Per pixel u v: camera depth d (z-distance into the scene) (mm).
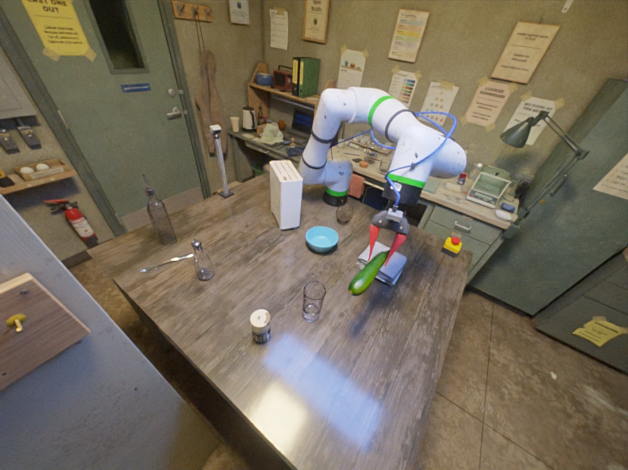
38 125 1462
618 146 1275
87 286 1830
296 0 2112
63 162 1543
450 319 906
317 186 1547
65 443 467
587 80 1466
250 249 1058
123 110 1775
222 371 685
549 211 1577
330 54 2185
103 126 1720
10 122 1370
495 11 1526
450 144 633
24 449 405
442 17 1670
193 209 1222
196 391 1409
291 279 960
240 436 1281
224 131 2376
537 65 1529
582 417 1547
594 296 1606
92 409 485
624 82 1213
